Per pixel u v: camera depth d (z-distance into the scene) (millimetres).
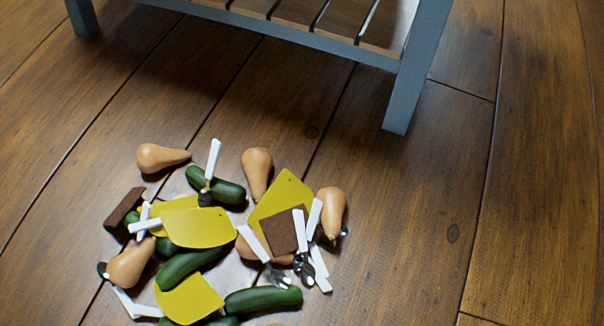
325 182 991
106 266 794
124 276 778
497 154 1064
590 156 1083
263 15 943
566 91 1221
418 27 817
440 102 1150
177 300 773
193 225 857
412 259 895
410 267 885
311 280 847
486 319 826
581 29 1444
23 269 820
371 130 1082
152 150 938
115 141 1023
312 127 1076
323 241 904
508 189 1006
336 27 927
